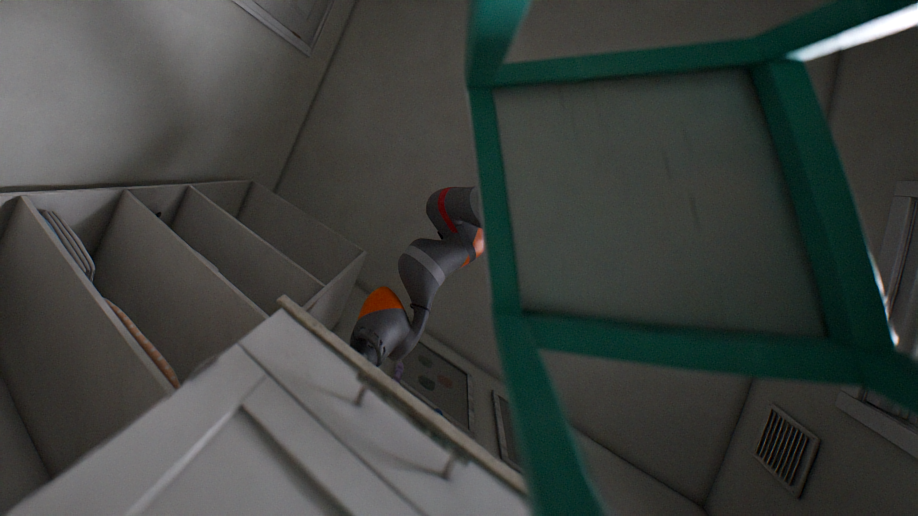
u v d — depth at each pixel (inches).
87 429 22.43
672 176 14.97
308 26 78.41
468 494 13.98
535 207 16.99
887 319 10.13
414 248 37.63
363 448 14.42
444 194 39.78
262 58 67.24
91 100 40.21
